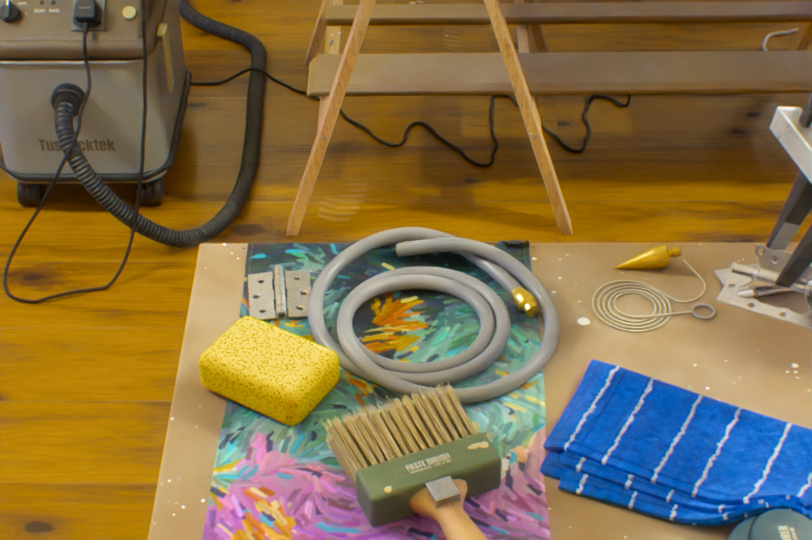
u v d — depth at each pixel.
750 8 3.125
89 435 2.586
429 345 1.632
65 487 2.496
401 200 3.082
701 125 3.275
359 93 2.922
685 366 1.603
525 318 1.663
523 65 2.968
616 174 3.142
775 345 1.627
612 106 3.335
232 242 2.984
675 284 1.705
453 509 1.410
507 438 1.525
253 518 1.448
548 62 2.976
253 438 1.529
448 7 3.143
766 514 1.368
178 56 3.161
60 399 2.654
